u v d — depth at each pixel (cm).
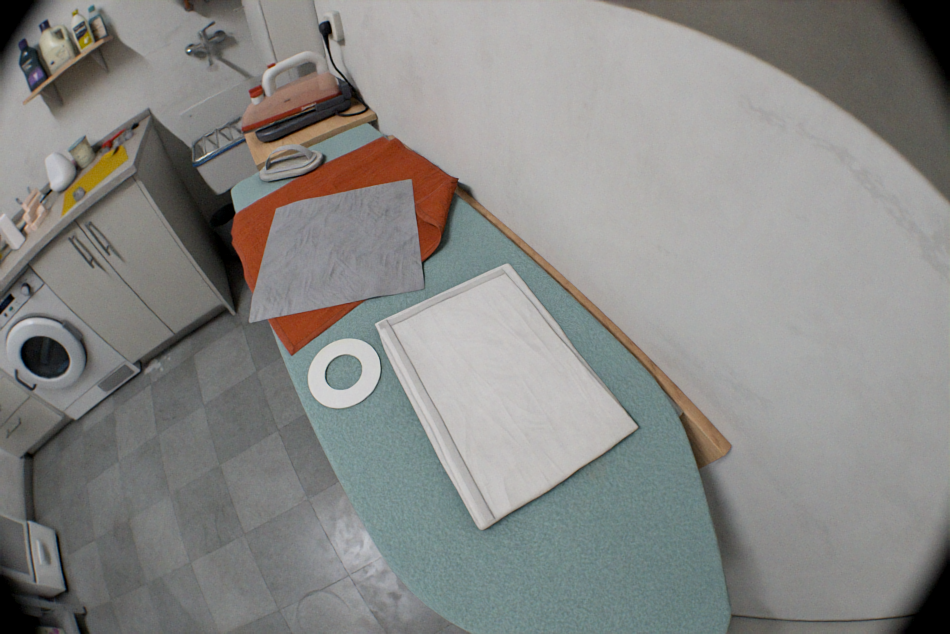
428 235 55.7
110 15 74.0
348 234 56.9
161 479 114.2
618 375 41.4
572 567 30.1
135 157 90.4
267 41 78.9
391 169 66.6
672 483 33.7
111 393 136.8
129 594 82.6
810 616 30.1
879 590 18.0
